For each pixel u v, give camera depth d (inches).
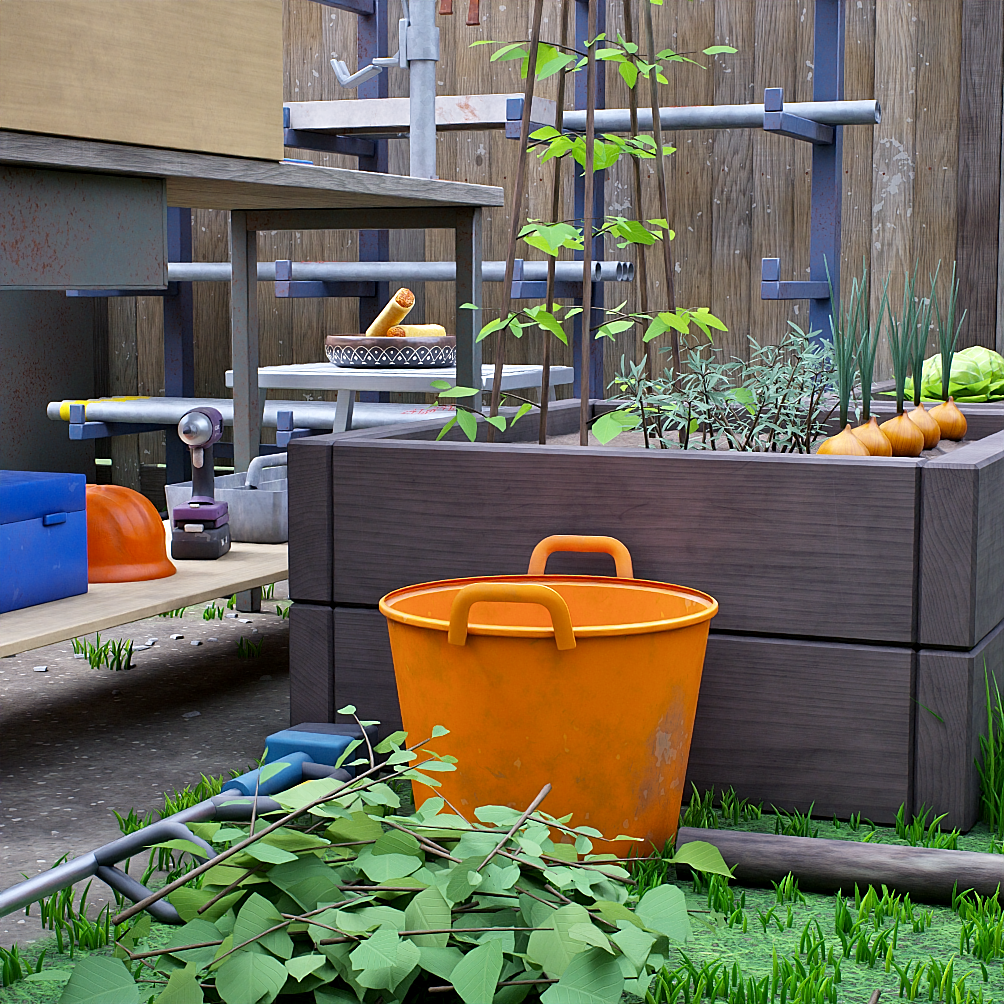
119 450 225.14
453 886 62.51
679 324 116.10
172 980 61.45
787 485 97.28
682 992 74.42
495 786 87.33
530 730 86.24
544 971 63.94
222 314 218.39
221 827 96.96
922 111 186.21
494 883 62.97
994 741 98.34
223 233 217.34
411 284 208.98
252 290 158.21
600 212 193.43
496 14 201.96
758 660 98.77
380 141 201.19
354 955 62.52
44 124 97.64
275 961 64.51
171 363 212.99
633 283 199.44
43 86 97.44
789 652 98.10
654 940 64.02
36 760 110.88
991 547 98.07
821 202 183.63
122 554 119.66
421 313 208.98
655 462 99.85
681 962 77.72
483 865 63.27
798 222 191.88
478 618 99.26
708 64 194.13
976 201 185.04
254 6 115.64
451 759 74.26
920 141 186.55
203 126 111.10
